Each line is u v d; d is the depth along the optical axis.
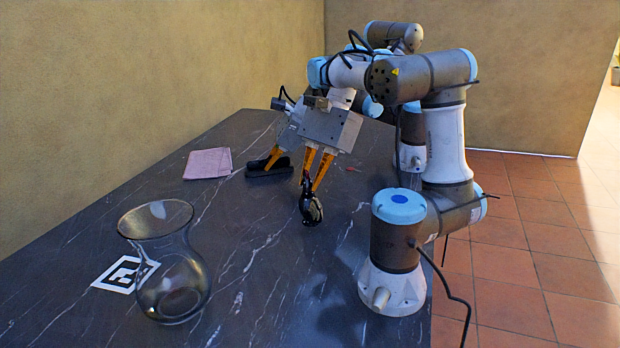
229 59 1.797
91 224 0.947
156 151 1.392
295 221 0.930
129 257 0.825
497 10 2.717
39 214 0.997
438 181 0.640
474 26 2.807
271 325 0.649
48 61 0.971
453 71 0.592
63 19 0.996
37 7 0.930
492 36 2.800
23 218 0.959
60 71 1.004
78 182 1.096
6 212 0.919
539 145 3.041
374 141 1.380
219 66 1.722
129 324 0.661
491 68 2.898
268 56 2.201
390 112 1.146
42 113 0.972
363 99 0.990
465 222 0.657
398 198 0.620
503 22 2.738
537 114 2.942
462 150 0.639
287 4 2.373
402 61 0.562
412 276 0.644
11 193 0.924
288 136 1.050
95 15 1.084
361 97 0.998
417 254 0.632
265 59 2.168
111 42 1.146
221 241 0.867
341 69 0.694
